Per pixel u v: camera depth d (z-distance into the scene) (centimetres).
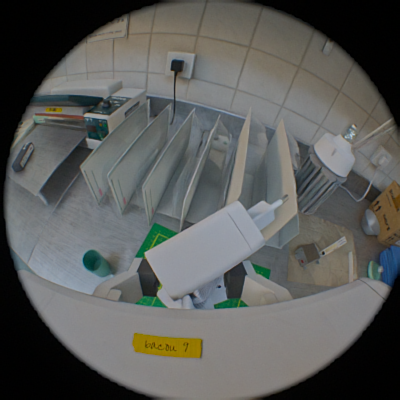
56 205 33.8
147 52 41.2
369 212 51.4
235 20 29.4
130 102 41.2
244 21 29.2
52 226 30.6
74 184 38.2
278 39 31.2
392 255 37.1
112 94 42.6
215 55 40.2
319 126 49.1
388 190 47.2
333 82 35.2
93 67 45.1
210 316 5.2
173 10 28.3
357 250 43.9
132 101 41.9
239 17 28.3
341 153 31.3
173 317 5.0
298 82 40.1
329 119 45.5
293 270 36.9
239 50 37.4
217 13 28.3
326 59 30.4
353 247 44.1
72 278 26.2
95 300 5.0
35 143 35.5
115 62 44.1
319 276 36.8
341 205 54.1
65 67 43.1
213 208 41.8
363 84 30.1
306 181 41.1
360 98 34.4
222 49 38.2
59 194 35.5
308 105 44.8
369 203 61.3
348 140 30.3
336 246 34.9
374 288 5.0
